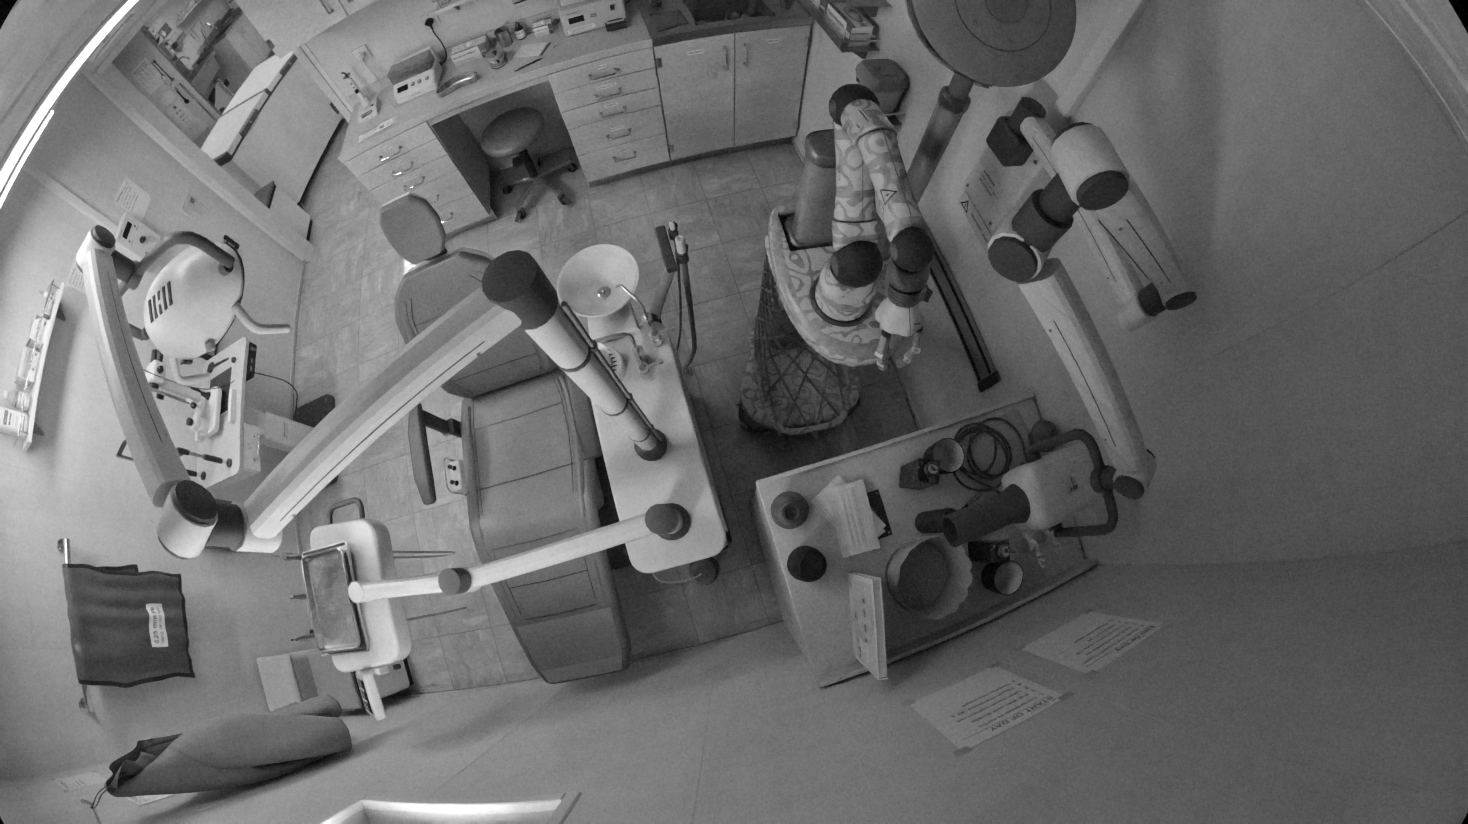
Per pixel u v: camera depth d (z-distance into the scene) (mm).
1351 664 192
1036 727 519
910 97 1301
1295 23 193
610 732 1045
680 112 2032
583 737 1035
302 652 1489
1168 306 570
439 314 1320
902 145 1473
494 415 1676
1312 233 337
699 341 2206
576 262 1325
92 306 253
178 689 877
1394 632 157
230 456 1346
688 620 1921
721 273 2289
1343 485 355
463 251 1238
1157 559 845
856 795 533
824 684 1006
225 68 2672
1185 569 731
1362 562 296
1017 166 901
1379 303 247
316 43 1190
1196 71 419
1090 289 906
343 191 2520
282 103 1984
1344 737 133
